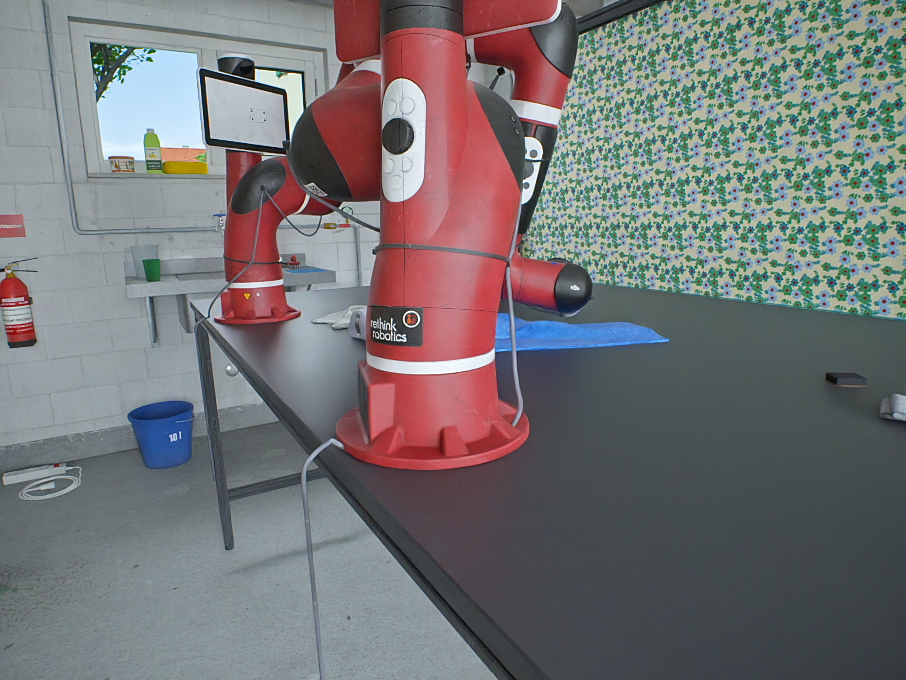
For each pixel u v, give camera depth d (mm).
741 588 328
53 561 1815
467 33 510
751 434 566
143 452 2511
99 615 1556
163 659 1395
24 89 2282
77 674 1340
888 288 1190
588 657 279
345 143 601
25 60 2265
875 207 1191
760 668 267
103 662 1381
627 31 1700
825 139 1260
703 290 1595
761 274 1439
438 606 391
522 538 388
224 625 1520
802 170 1314
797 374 780
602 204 1889
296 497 2254
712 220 1541
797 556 357
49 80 2322
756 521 401
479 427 544
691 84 1538
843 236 1256
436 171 495
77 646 1435
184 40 2627
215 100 1168
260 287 1295
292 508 2165
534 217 2209
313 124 621
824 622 296
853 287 1251
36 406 2518
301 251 3043
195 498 2251
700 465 497
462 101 507
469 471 495
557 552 370
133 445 2769
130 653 1414
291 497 2254
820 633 288
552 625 302
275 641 1460
